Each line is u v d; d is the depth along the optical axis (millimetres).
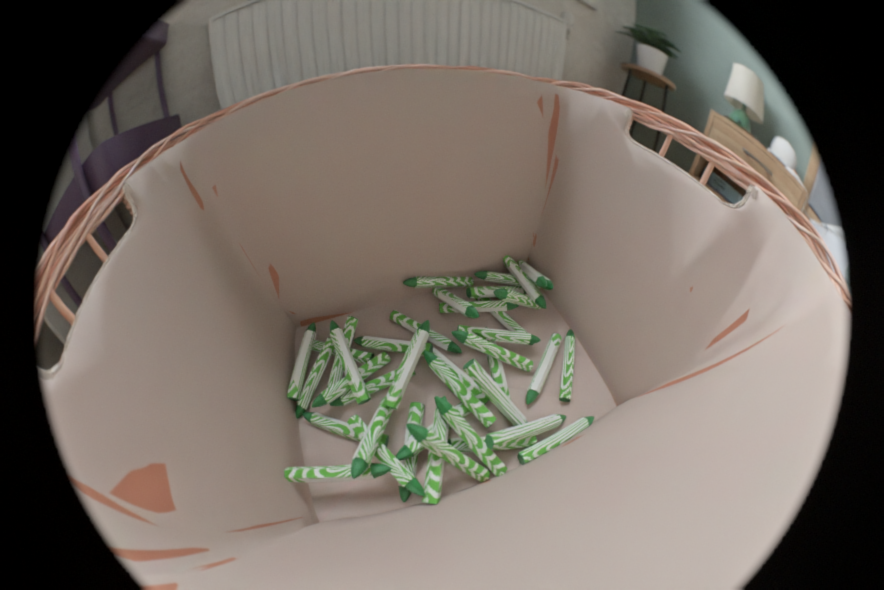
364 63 339
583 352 331
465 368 259
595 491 103
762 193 62
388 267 341
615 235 252
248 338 225
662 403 161
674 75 380
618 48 465
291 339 325
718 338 138
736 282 115
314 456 238
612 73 592
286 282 294
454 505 171
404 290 377
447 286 384
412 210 302
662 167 166
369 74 180
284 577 63
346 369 271
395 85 198
